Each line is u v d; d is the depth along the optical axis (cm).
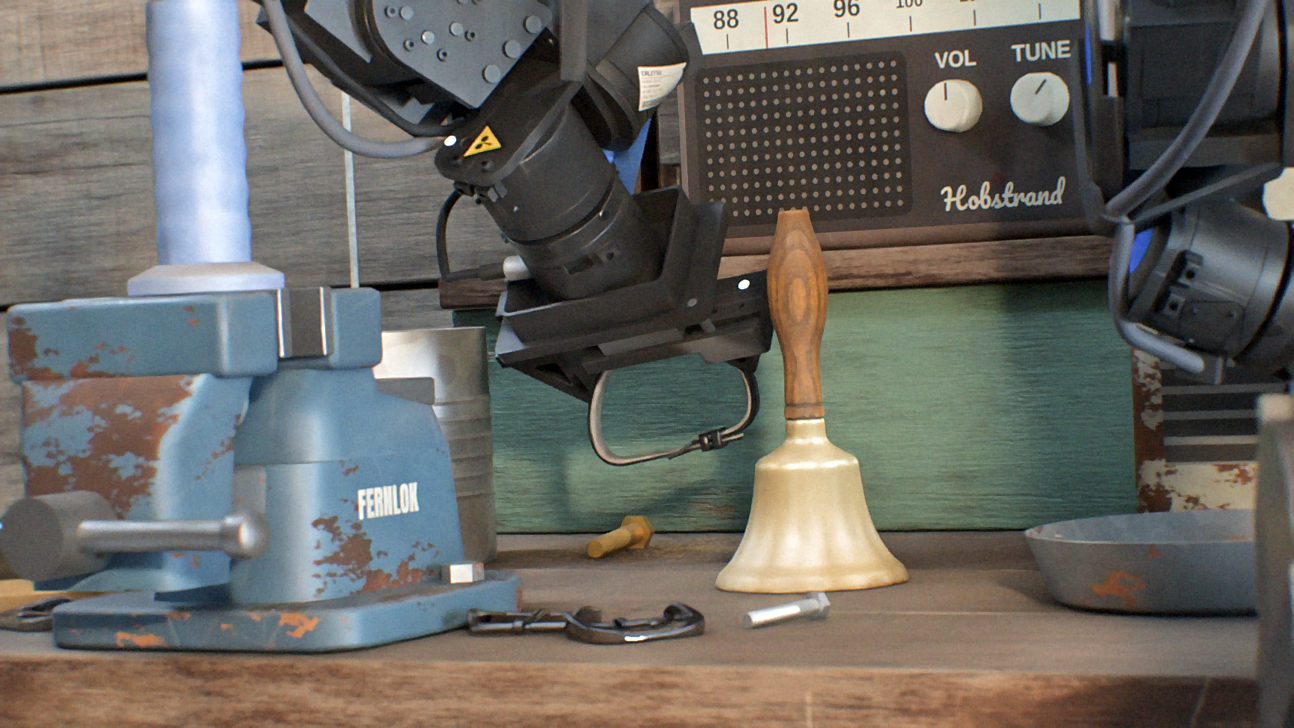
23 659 116.8
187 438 108.8
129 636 115.3
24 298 197.2
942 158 154.1
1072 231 151.2
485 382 148.1
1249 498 129.5
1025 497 150.4
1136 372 132.5
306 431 116.1
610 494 162.2
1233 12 108.1
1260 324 117.2
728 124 160.1
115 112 192.9
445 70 126.6
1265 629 67.1
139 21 191.7
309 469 115.4
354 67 128.8
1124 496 147.9
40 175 196.2
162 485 108.2
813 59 157.5
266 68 187.3
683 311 133.4
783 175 158.6
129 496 108.5
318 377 115.5
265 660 111.1
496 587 119.3
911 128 154.9
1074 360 148.9
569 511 163.5
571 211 131.2
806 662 101.4
